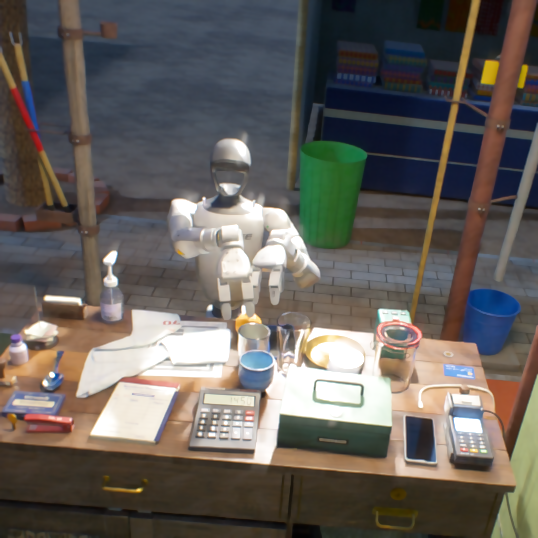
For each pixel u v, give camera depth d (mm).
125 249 4105
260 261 1737
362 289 4004
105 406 1565
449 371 1843
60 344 1753
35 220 4154
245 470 1493
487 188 2800
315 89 7433
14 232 4135
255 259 1749
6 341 3173
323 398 1536
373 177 5364
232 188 1938
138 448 1460
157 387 1627
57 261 3884
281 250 1762
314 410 1495
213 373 1716
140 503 1547
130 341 1779
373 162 5301
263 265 1732
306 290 3918
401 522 1574
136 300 3615
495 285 4245
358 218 4932
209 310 2157
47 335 1719
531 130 5166
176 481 1511
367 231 4747
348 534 1839
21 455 1473
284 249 1794
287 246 1801
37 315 1855
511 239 3122
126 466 1488
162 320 1897
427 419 1640
